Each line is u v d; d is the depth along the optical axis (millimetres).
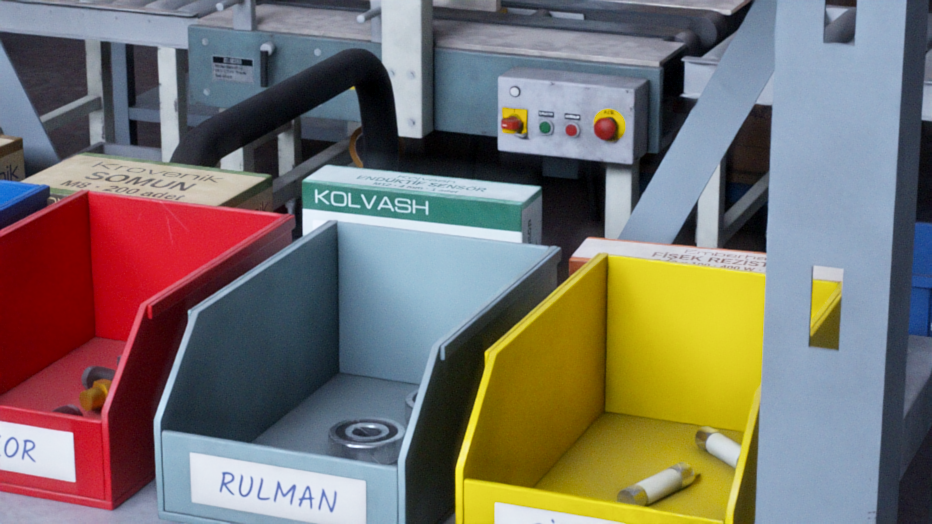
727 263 1078
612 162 4428
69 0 4891
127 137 5712
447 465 927
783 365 777
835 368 770
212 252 1082
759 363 998
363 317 1062
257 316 991
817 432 779
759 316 991
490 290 1035
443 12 4720
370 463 892
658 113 4348
